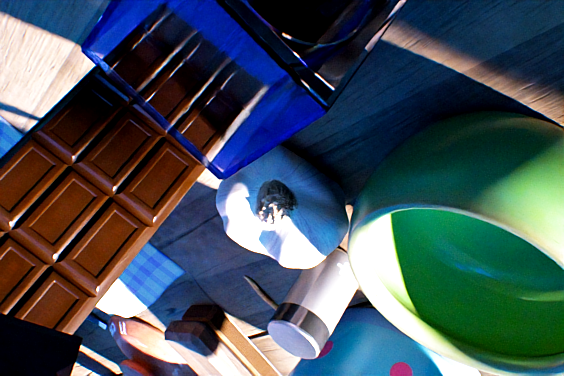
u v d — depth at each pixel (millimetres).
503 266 369
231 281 553
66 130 350
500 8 279
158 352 706
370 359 442
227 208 386
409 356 443
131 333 711
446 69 312
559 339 338
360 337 456
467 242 371
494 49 293
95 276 329
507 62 294
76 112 355
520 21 278
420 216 370
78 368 943
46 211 331
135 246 343
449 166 282
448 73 313
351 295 440
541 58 285
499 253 365
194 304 617
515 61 292
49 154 341
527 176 272
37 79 484
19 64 482
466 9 286
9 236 321
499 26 284
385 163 311
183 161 367
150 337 701
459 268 377
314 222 371
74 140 349
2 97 526
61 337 83
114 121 362
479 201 271
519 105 306
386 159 314
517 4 274
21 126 543
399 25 308
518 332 355
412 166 292
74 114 354
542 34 278
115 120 363
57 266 326
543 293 359
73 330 319
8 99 523
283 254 375
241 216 384
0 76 506
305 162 388
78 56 441
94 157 350
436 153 289
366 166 382
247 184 384
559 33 274
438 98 325
